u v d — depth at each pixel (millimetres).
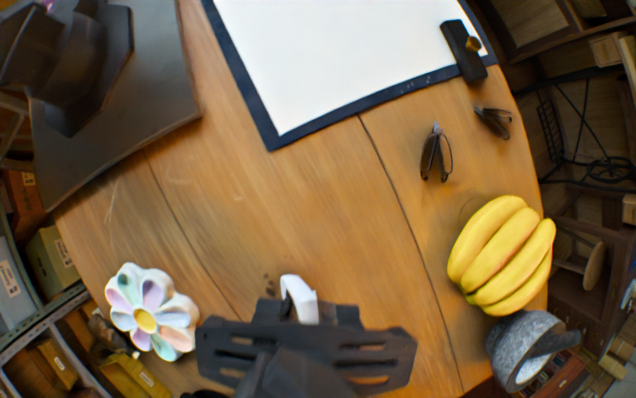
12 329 283
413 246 288
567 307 955
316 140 260
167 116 227
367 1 231
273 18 228
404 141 267
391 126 263
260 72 239
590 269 732
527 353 228
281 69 240
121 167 244
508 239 227
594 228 679
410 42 244
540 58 895
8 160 438
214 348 130
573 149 970
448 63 251
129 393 882
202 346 129
